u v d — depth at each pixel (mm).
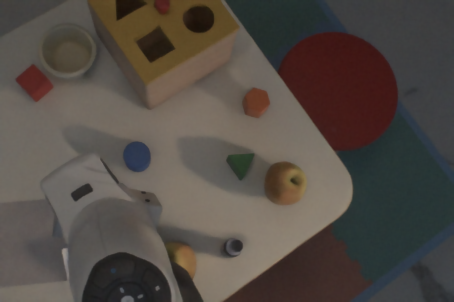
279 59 1496
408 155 1471
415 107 1510
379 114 1177
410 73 1532
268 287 1358
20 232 848
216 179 898
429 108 1514
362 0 1568
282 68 1179
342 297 1370
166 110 915
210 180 896
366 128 1167
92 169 551
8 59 908
